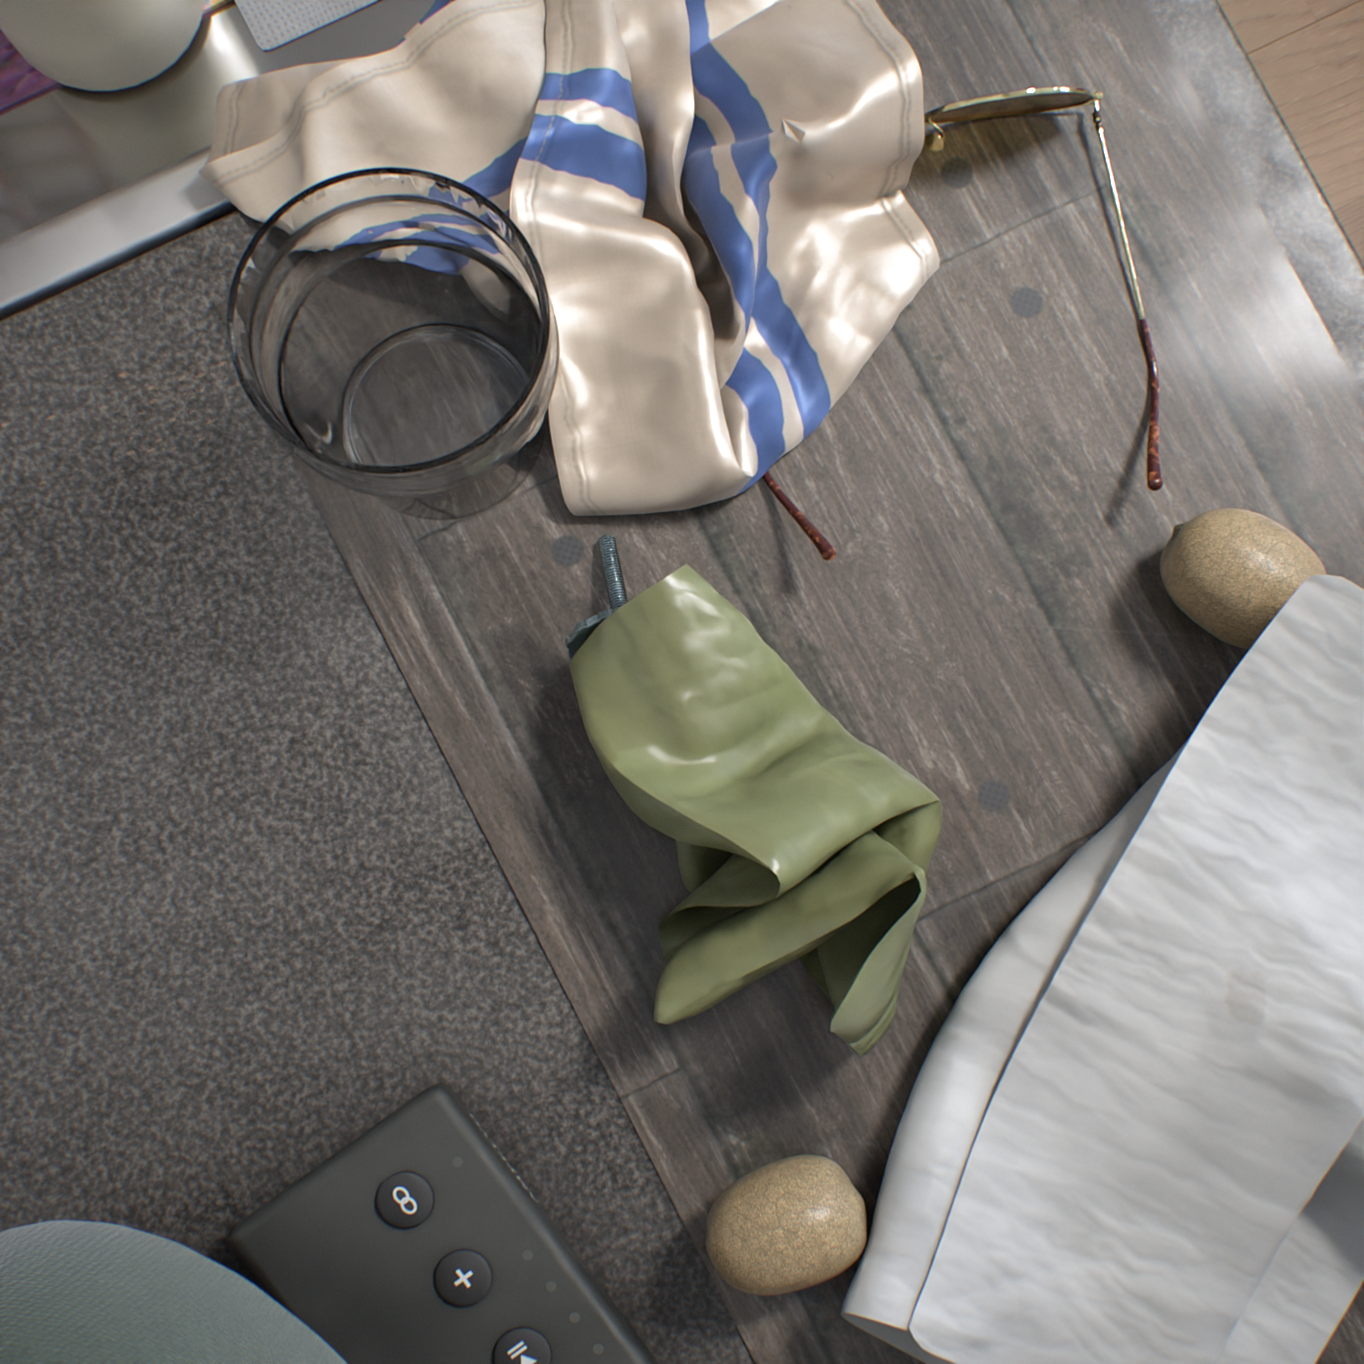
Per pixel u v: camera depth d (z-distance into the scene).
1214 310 0.779
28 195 0.800
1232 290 0.779
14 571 0.771
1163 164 0.783
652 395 0.751
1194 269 0.780
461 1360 0.731
